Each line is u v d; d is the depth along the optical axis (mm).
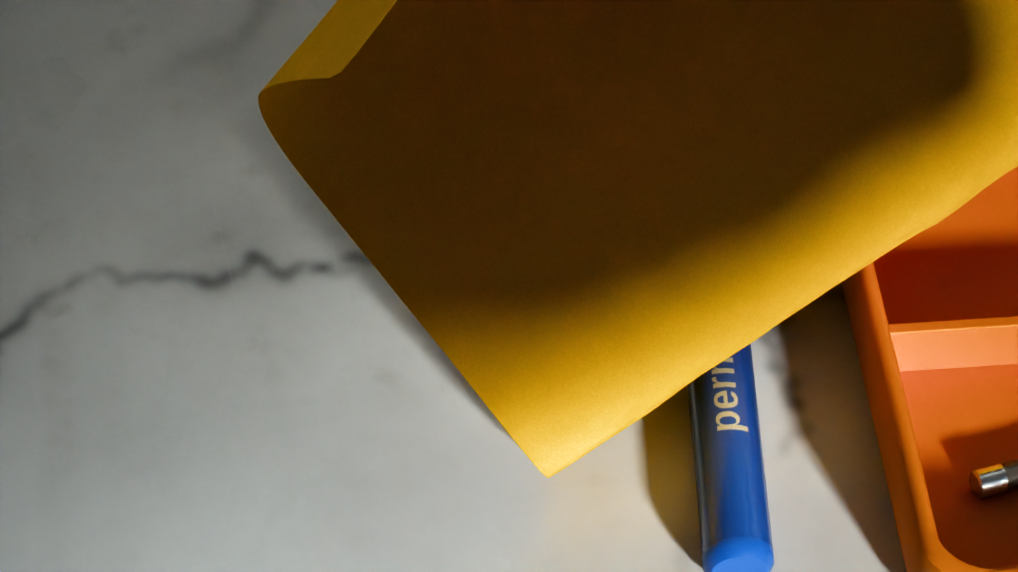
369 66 496
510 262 516
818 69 518
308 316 568
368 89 499
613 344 518
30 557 525
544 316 516
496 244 516
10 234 580
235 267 576
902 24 521
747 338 531
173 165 595
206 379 556
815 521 537
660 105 516
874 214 525
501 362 516
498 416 516
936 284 574
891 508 540
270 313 568
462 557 529
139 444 544
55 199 587
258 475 540
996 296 572
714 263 518
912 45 521
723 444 532
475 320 516
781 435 551
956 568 505
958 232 584
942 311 569
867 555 532
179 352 560
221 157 597
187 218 585
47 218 583
